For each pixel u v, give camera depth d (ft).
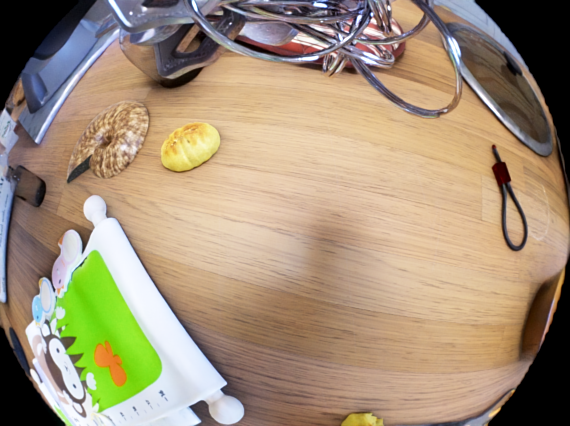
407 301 0.640
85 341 0.703
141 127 0.871
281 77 0.867
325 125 0.795
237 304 0.703
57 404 0.589
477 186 0.679
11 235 0.955
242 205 0.769
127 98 0.971
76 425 0.566
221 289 0.719
